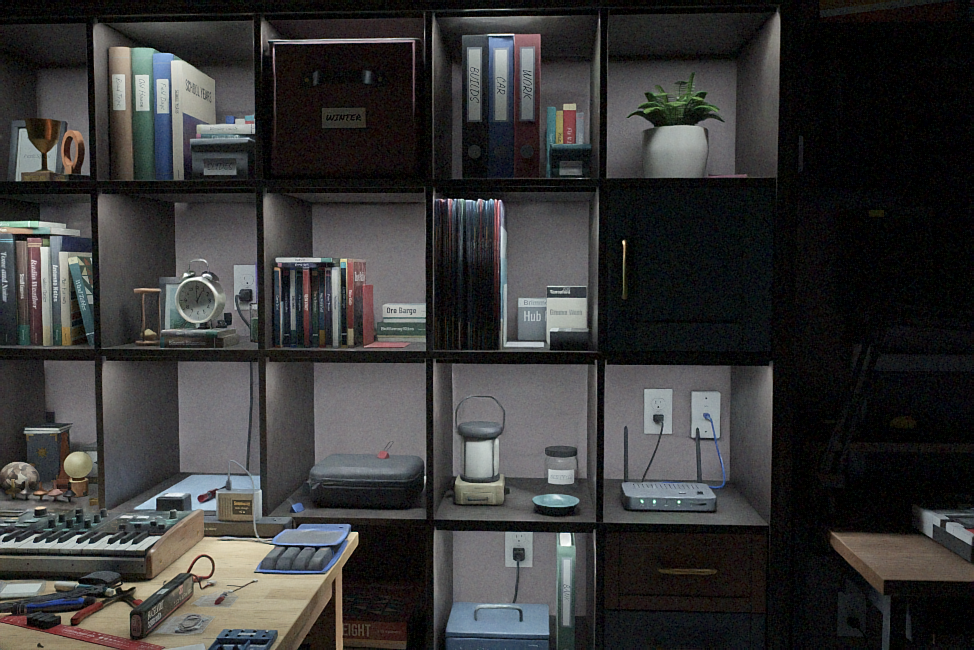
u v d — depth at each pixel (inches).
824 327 85.59
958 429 80.01
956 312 71.75
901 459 85.91
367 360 71.87
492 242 71.04
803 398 86.12
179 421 90.04
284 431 77.28
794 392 86.14
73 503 76.58
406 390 88.44
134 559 59.40
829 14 82.02
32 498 78.25
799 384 86.07
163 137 73.38
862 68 82.29
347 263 73.23
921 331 85.07
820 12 82.09
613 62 85.29
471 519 71.81
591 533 77.20
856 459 85.64
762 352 70.13
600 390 70.45
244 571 61.14
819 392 86.00
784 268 68.87
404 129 70.47
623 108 85.50
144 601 51.45
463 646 74.28
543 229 86.66
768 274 69.15
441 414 76.99
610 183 69.42
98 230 72.15
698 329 69.74
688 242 69.57
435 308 71.50
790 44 67.83
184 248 88.93
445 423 80.19
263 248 71.40
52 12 71.16
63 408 90.70
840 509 75.86
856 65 82.74
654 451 82.43
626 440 79.58
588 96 85.63
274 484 74.47
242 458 89.88
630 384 87.05
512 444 88.12
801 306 85.61
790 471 69.81
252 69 87.44
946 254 82.82
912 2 81.68
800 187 84.94
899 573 59.77
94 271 72.36
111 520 65.85
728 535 70.58
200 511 67.80
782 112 68.19
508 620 76.61
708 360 69.80
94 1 70.90
